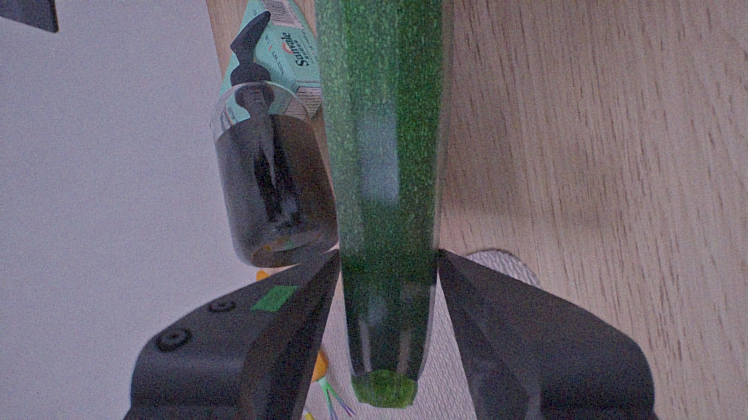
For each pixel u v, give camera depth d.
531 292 0.096
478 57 0.221
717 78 0.150
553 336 0.074
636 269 0.182
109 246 0.411
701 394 0.173
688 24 0.153
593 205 0.191
